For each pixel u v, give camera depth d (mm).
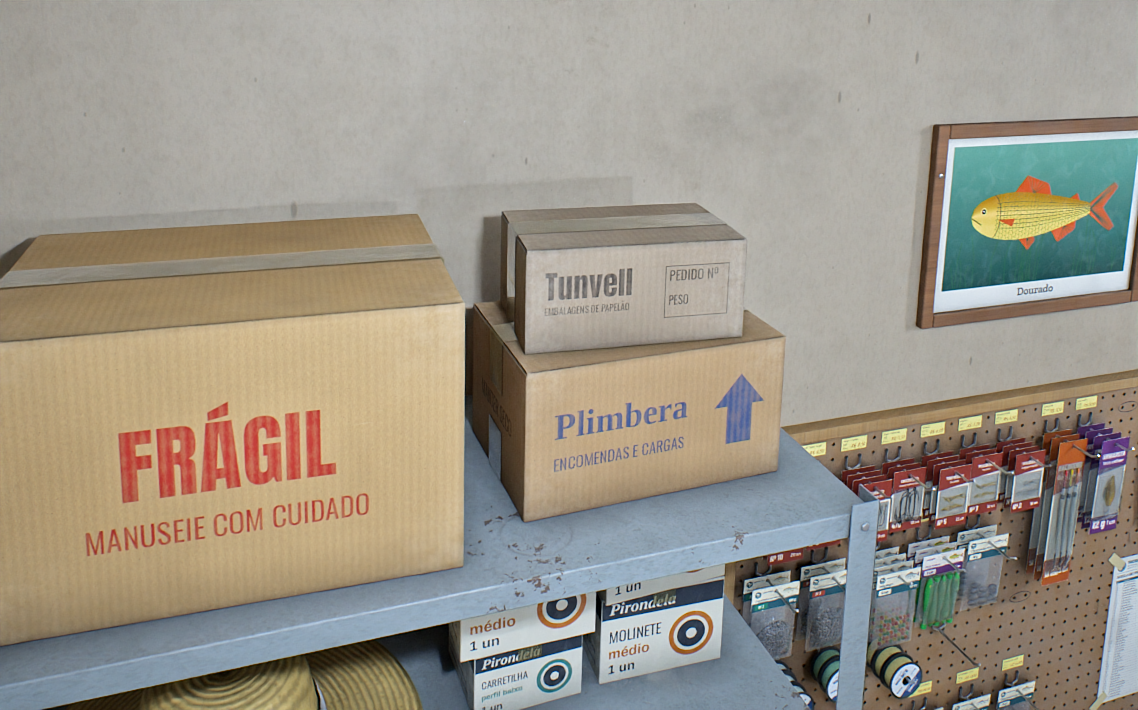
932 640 1631
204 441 817
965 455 1563
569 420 986
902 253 1498
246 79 1123
